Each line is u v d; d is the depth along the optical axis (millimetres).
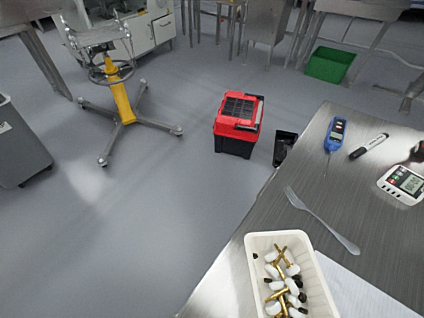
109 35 1354
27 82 2414
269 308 315
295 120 1922
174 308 1056
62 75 2503
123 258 1208
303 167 508
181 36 3149
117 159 1674
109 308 1062
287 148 1711
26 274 1171
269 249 388
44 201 1450
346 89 2209
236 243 399
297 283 344
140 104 2118
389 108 1998
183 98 2166
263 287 353
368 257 380
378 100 2079
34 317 1052
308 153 535
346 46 2822
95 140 1812
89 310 1060
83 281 1140
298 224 420
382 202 447
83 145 1777
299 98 2130
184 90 2256
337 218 426
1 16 1520
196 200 1433
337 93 2169
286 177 491
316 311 322
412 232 408
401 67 2444
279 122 1909
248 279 361
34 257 1224
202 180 1534
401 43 2810
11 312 1069
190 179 1542
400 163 510
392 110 1978
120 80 1458
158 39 2532
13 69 2600
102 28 1430
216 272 369
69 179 1561
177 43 2998
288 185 477
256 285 318
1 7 1502
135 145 1765
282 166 511
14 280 1155
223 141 1590
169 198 1447
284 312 316
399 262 375
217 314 332
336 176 490
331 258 380
